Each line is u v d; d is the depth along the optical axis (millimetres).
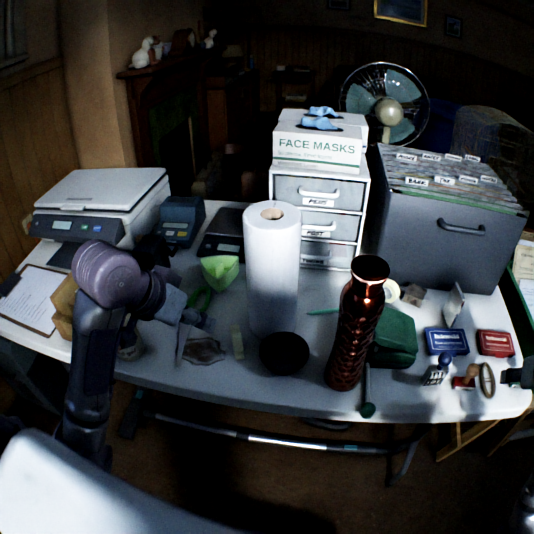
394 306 809
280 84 4414
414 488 1040
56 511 71
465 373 643
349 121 832
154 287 433
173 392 666
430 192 699
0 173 1134
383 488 1061
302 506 1030
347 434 1267
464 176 746
